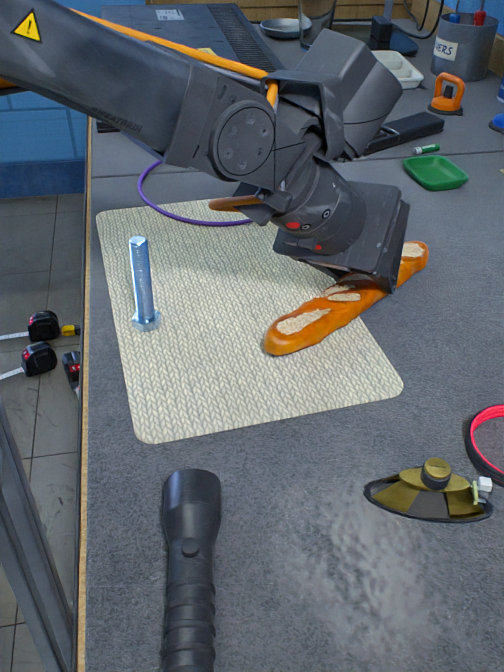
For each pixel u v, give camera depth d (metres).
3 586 1.233
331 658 0.358
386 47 1.299
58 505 1.380
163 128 0.356
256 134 0.390
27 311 1.919
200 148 0.380
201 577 0.364
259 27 1.454
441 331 0.591
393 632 0.370
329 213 0.476
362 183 0.531
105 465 0.461
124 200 0.782
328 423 0.498
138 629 0.368
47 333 1.789
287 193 0.437
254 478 0.455
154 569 0.398
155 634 0.366
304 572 0.398
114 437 0.482
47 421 1.571
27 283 2.034
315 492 0.446
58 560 1.277
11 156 2.392
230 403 0.509
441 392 0.528
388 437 0.488
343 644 0.364
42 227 2.313
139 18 1.226
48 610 0.706
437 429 0.495
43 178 2.461
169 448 0.475
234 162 0.392
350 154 0.457
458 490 0.421
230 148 0.385
